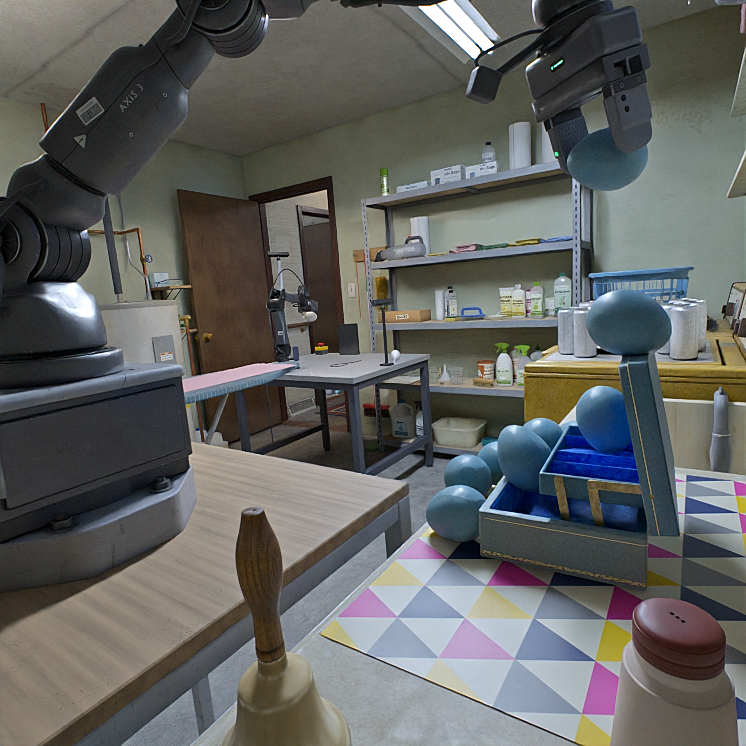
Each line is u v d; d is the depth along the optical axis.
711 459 1.116
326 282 5.891
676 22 2.484
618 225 2.787
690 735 0.217
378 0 0.447
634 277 1.942
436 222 3.389
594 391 0.530
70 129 0.442
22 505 0.433
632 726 0.235
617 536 0.420
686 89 2.510
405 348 3.709
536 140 2.943
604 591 0.425
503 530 0.472
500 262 3.195
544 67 0.462
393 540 0.612
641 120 0.433
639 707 0.231
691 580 0.431
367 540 0.544
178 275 3.798
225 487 0.641
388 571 0.479
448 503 0.506
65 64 2.485
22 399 0.428
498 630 0.387
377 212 3.629
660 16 2.444
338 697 0.335
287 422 4.598
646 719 0.228
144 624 0.375
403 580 0.463
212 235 3.839
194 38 0.435
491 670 0.347
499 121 3.040
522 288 3.148
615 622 0.386
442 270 3.429
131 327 3.002
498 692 0.328
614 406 0.509
